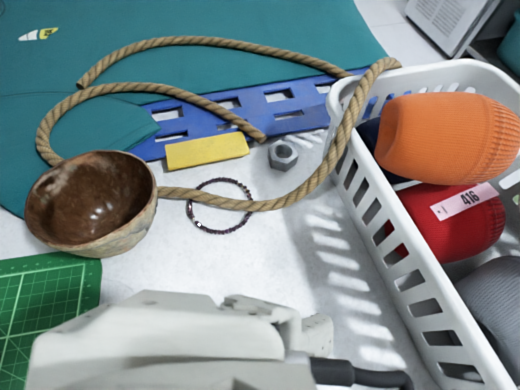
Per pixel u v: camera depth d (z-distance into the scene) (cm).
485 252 26.3
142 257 25.1
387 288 24.0
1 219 26.4
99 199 25.9
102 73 35.1
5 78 33.8
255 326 7.0
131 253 25.2
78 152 28.2
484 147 18.0
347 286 24.6
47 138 28.4
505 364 18.0
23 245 25.2
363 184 29.7
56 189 23.0
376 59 38.9
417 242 17.3
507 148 18.1
